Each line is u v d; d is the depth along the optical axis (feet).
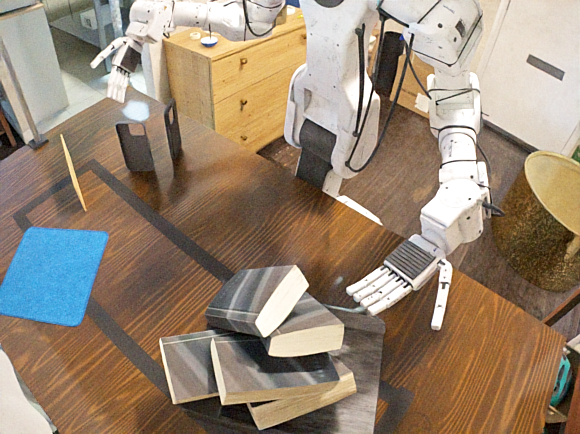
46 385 1.941
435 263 1.996
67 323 2.249
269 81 6.585
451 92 2.628
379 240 2.986
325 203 3.210
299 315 1.870
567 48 6.805
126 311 2.384
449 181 2.144
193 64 5.467
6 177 3.127
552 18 6.653
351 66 2.564
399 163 7.952
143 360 2.172
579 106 7.346
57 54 10.972
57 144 3.502
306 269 2.749
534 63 7.554
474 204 1.952
